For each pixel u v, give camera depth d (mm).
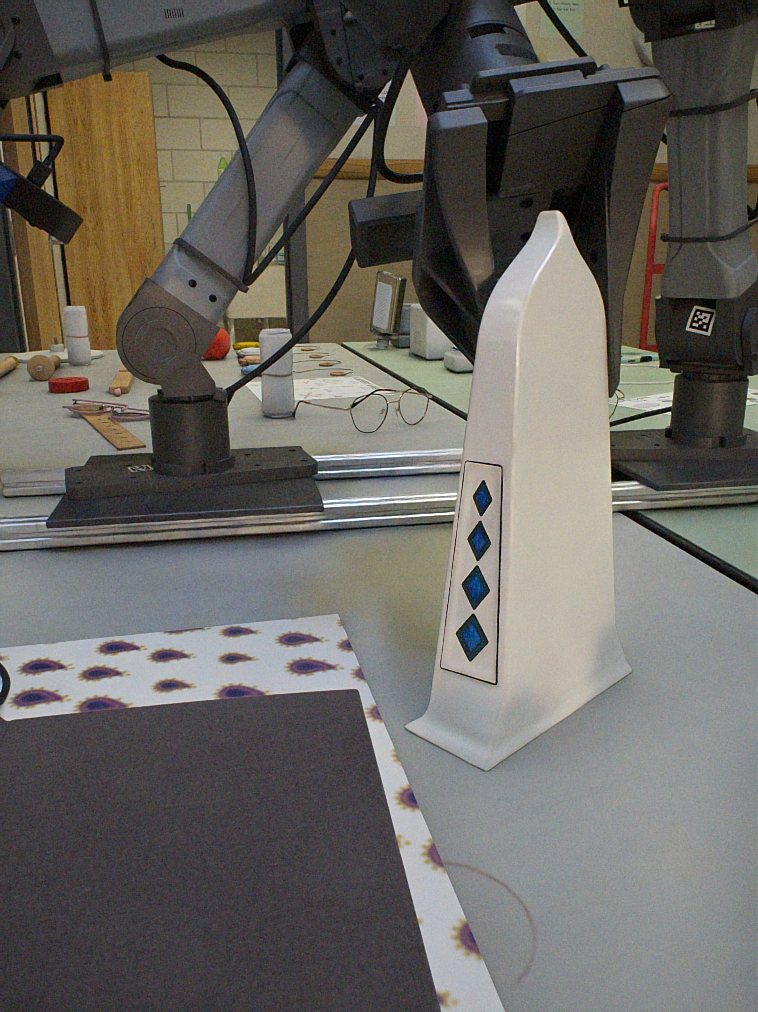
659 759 342
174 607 494
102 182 5047
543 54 2846
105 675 409
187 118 5546
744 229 648
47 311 3206
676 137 621
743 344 679
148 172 5087
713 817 307
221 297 617
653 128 321
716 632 455
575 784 327
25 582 534
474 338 374
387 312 1747
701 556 582
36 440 943
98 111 4934
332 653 429
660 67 602
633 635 453
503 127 333
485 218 330
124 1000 194
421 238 359
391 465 776
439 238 361
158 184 5202
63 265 5194
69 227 659
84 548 595
